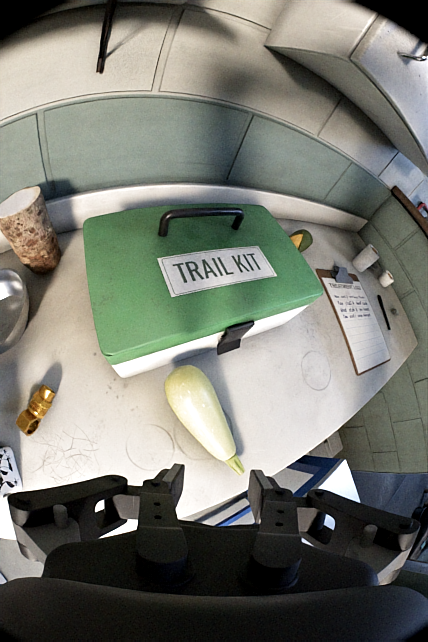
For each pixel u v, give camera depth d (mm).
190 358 349
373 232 733
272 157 386
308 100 223
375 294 615
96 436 263
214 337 290
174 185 389
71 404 269
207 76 170
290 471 1167
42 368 272
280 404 359
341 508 53
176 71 149
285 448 330
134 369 278
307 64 118
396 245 645
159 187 379
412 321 664
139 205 405
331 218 653
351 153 372
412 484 1347
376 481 1267
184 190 409
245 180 445
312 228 641
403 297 688
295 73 158
